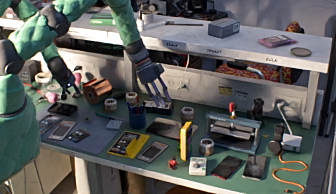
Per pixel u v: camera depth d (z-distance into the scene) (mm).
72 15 1289
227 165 1627
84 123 1908
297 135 1827
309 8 3287
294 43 1688
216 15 3379
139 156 1689
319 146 3102
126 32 1510
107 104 1982
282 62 1570
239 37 1742
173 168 1618
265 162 1655
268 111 1956
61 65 1819
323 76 3476
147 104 2009
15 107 1337
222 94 2008
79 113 1988
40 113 1986
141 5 3294
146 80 1595
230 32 1749
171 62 2496
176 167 1623
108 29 1827
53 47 1794
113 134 1829
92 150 1721
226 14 3471
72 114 1980
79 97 2137
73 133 1826
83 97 2137
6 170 1378
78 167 2279
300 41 1710
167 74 2075
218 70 3084
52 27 1267
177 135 1817
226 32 1729
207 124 1784
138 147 1739
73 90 2207
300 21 3358
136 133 1833
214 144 1746
